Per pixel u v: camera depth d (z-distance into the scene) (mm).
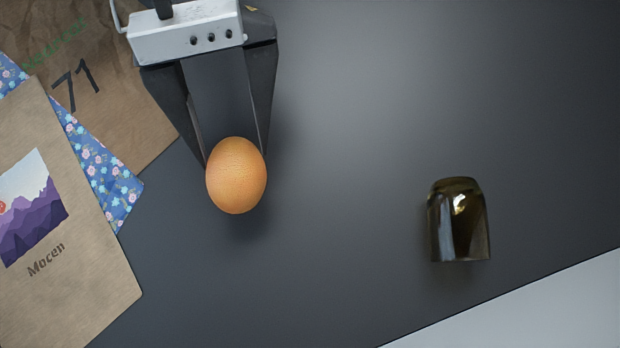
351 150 515
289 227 502
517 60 531
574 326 337
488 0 542
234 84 527
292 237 501
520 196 507
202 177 511
